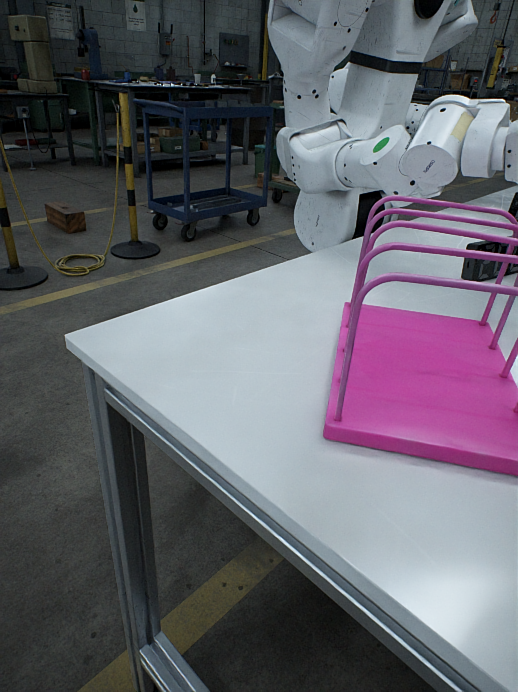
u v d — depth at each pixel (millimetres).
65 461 1454
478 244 691
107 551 1194
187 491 1376
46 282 2601
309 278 701
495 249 713
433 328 542
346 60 8103
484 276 723
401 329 536
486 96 7974
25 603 1070
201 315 578
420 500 342
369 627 319
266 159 3506
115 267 2843
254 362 492
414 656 296
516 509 340
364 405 408
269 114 3341
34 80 4948
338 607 1100
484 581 289
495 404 420
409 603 275
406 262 784
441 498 345
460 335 530
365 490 348
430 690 961
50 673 951
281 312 597
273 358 501
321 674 976
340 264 759
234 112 3113
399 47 864
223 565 1178
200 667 975
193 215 3203
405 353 489
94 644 1003
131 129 4846
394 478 360
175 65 9709
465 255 354
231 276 2815
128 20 8694
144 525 668
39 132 7737
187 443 397
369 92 924
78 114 8230
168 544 1221
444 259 807
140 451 601
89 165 5543
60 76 7712
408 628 276
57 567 1150
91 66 5428
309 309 609
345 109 974
